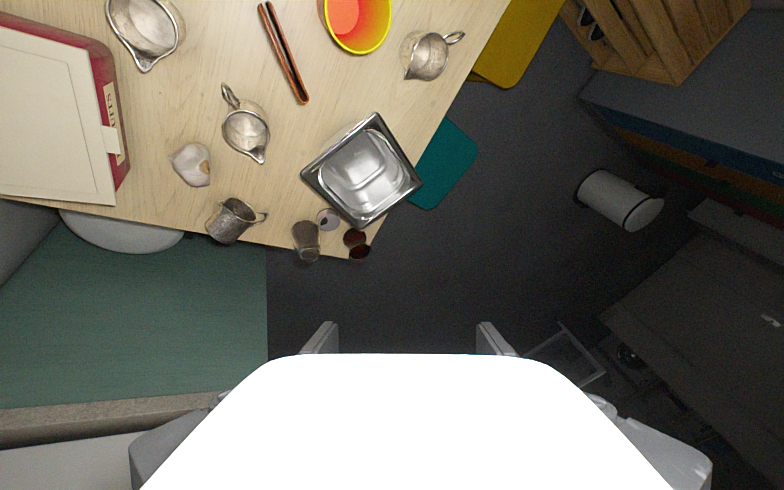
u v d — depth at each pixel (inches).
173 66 15.79
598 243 108.85
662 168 76.57
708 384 125.75
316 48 17.45
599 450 2.18
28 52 11.41
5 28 10.89
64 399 22.32
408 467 2.02
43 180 14.07
